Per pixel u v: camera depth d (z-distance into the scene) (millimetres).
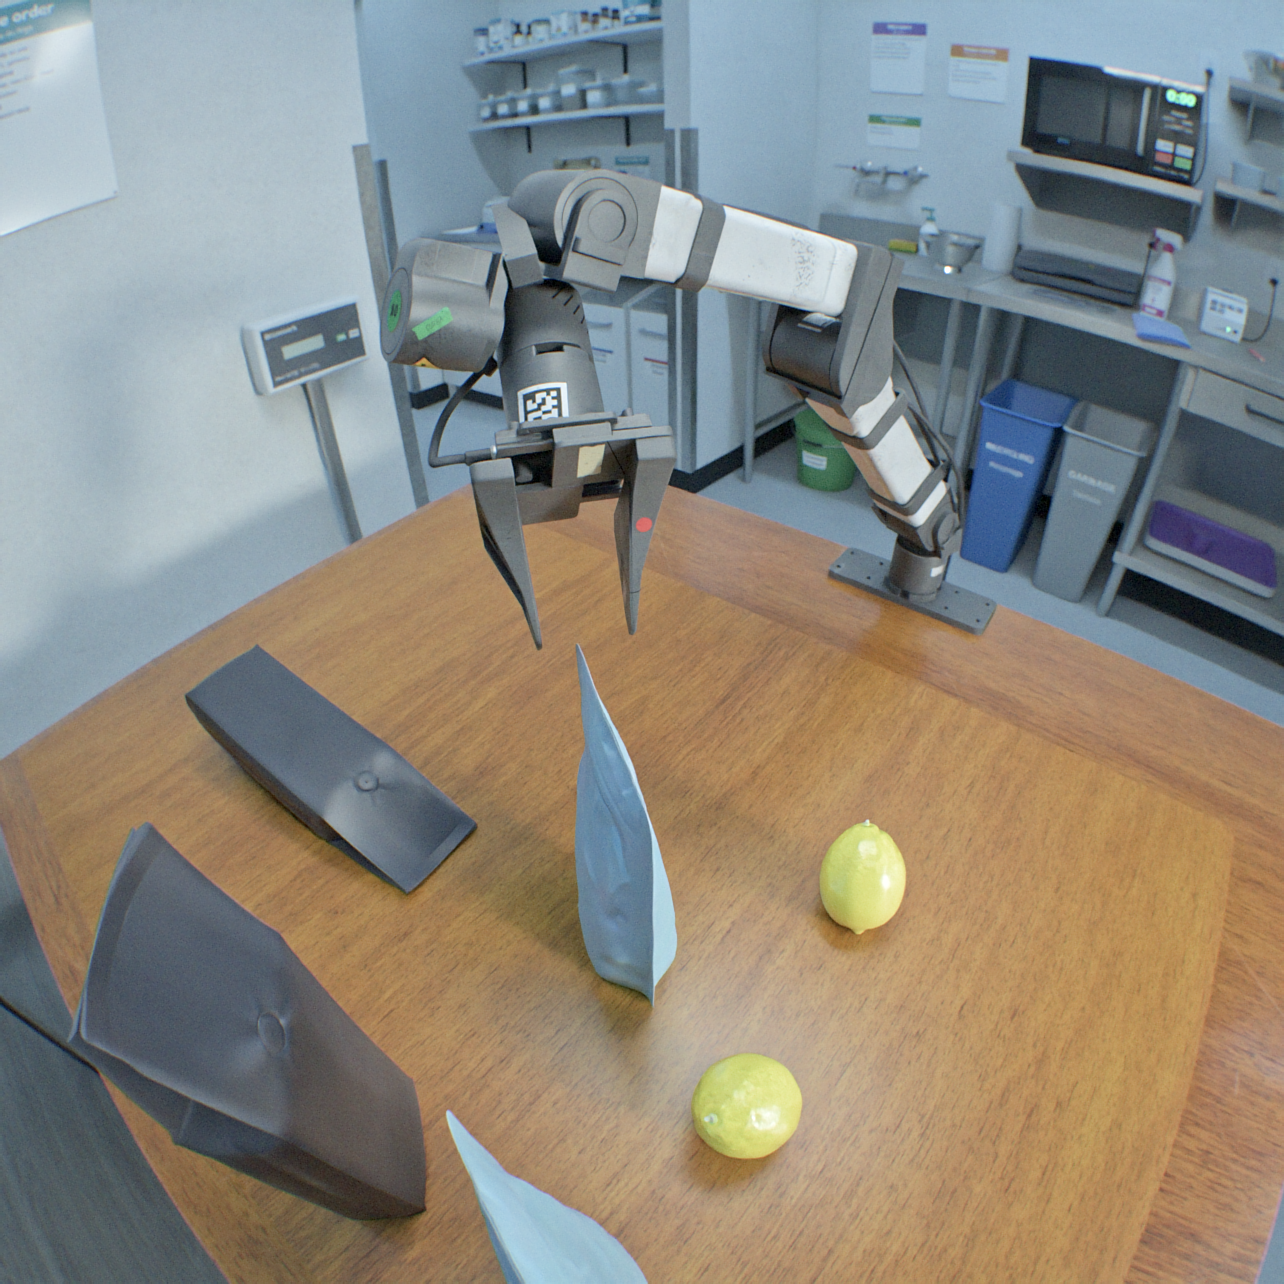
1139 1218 299
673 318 2250
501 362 383
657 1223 336
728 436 2683
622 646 743
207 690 574
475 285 345
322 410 1328
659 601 804
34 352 875
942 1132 366
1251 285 1596
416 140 2794
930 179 2111
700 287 412
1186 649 1892
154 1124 358
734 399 2609
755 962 469
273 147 1033
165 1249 447
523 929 493
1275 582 1667
